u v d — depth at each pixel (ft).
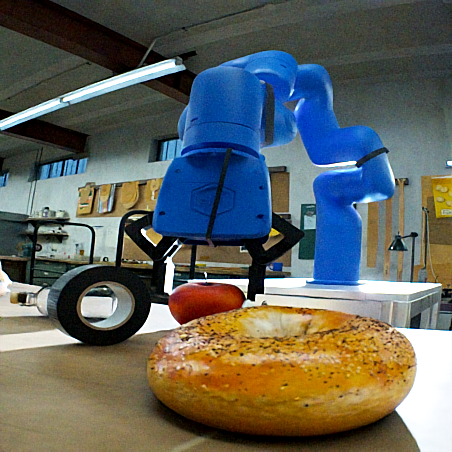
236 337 0.517
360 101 10.890
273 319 0.643
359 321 0.553
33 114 11.656
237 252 12.411
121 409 0.485
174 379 0.452
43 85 11.660
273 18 7.703
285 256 11.547
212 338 0.507
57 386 0.553
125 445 0.368
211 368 0.435
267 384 0.397
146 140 15.283
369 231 10.173
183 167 1.239
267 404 0.387
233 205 1.182
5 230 17.858
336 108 11.279
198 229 1.164
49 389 0.534
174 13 7.640
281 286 2.219
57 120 15.245
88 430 0.399
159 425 0.438
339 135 2.548
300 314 0.655
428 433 0.391
